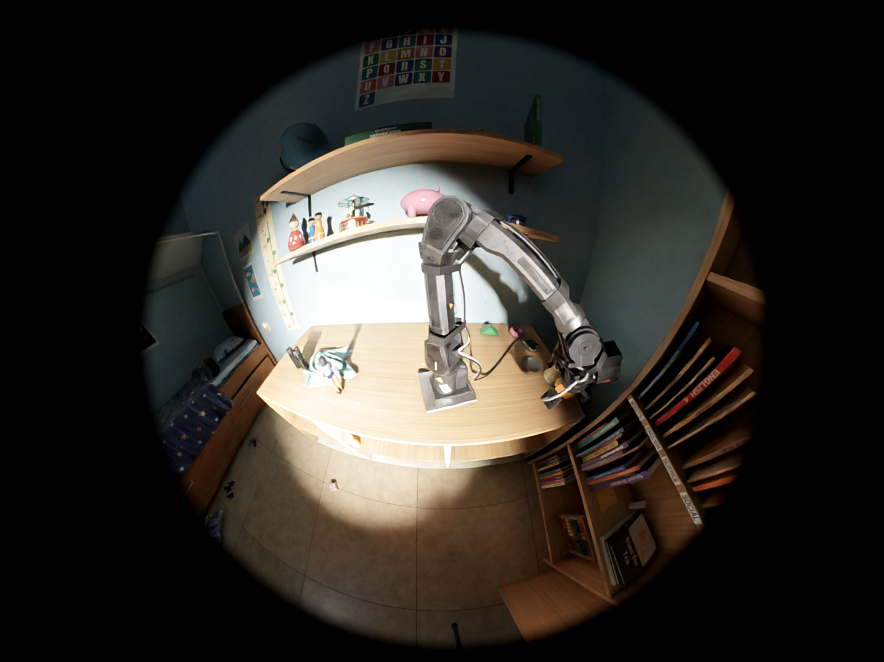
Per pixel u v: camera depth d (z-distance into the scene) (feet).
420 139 0.580
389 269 1.945
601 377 0.621
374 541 0.806
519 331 2.268
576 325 0.593
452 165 1.101
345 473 1.752
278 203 0.799
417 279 2.067
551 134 0.582
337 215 1.317
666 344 0.391
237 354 1.474
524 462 2.233
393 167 1.041
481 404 1.355
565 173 0.968
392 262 1.890
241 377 1.453
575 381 0.705
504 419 1.220
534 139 0.493
